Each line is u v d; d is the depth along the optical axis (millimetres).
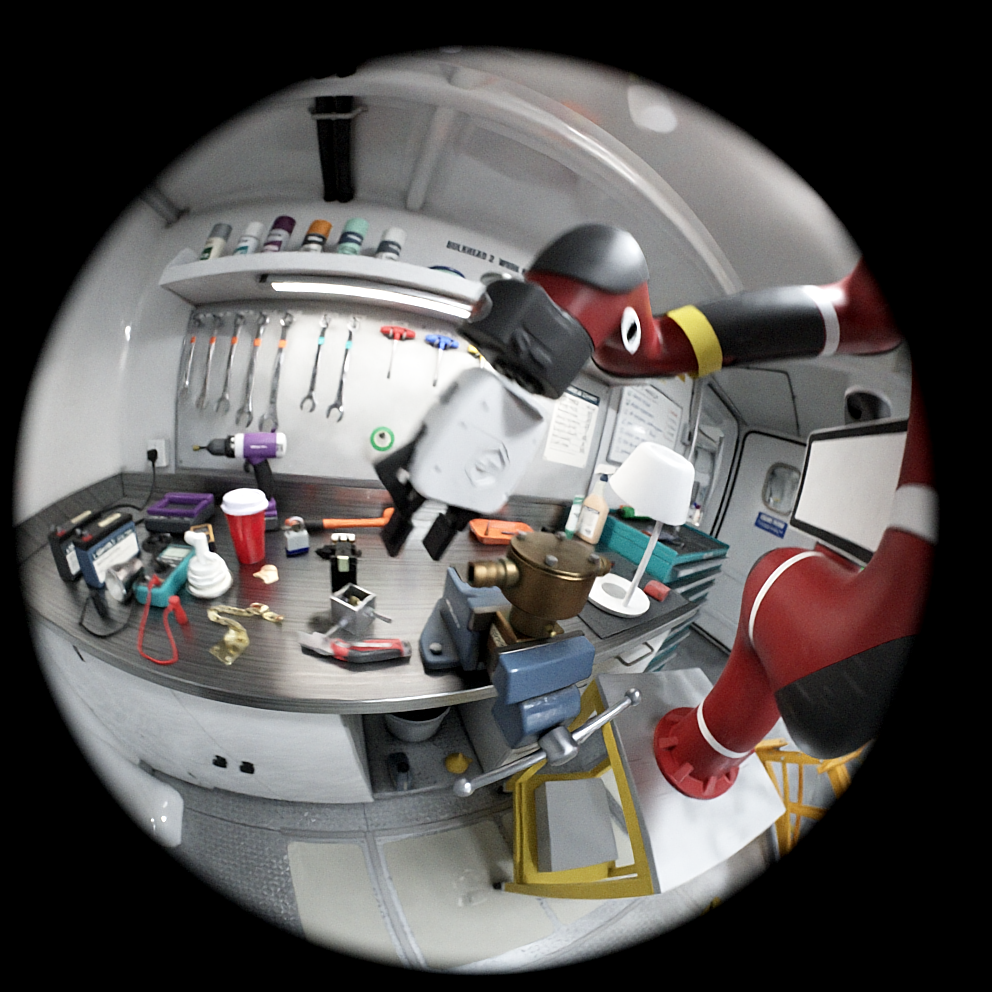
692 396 1149
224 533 469
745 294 134
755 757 171
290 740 290
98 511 183
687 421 1208
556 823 381
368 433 710
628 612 494
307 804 432
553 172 294
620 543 912
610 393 929
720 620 1609
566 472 977
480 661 308
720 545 1002
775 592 146
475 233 572
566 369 170
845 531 109
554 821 388
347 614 336
